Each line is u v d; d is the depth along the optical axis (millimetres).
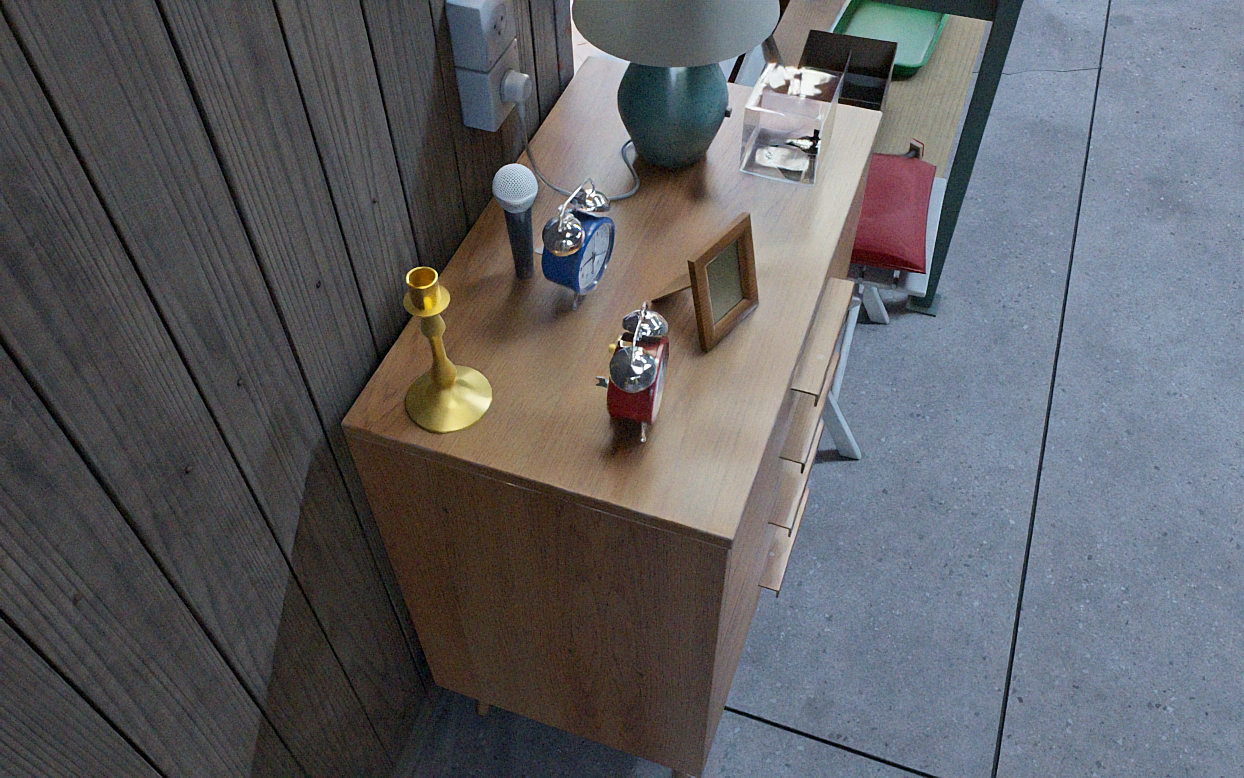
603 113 1501
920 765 1762
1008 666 1876
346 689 1433
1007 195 2659
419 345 1228
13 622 813
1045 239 2555
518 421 1154
